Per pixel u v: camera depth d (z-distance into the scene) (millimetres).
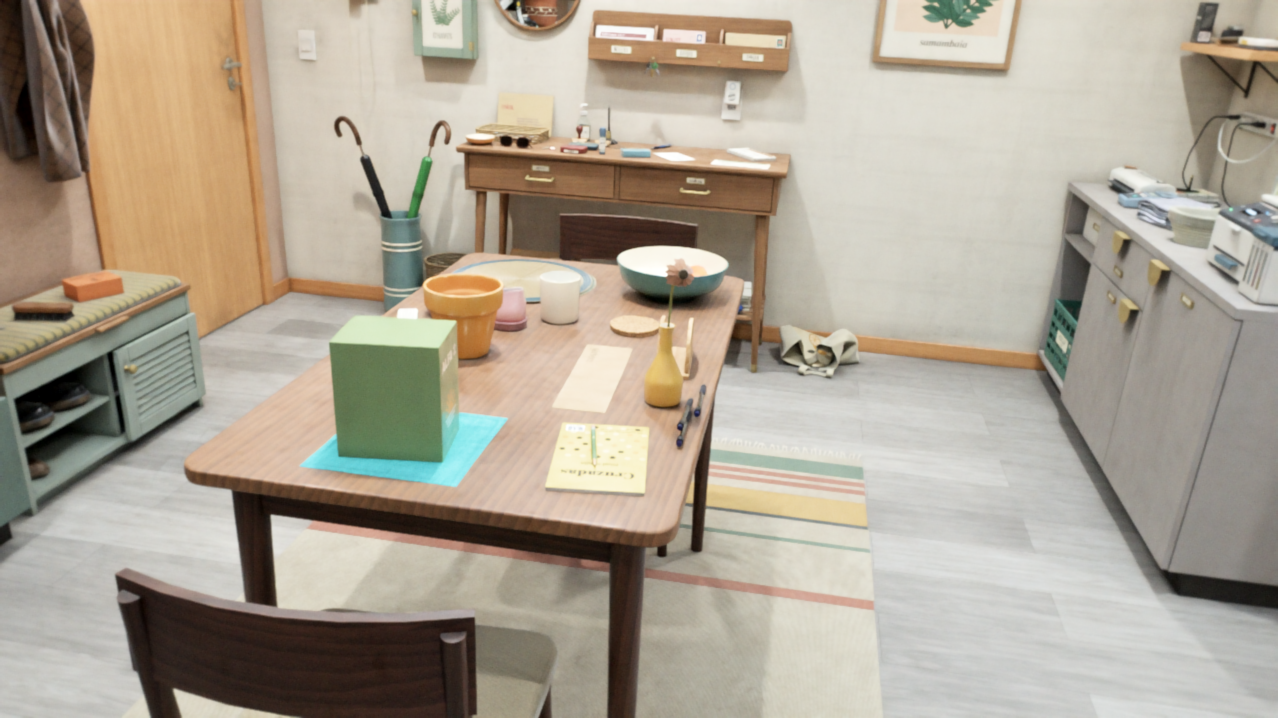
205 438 2995
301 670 950
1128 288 2851
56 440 2813
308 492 1272
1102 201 3266
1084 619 2325
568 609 2258
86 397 2720
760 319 3667
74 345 2610
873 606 2327
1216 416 2235
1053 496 2904
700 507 2459
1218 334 2223
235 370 3511
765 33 3623
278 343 3784
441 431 1324
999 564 2536
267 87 4047
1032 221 3710
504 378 1641
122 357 2777
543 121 3877
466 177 3638
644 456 1380
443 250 4195
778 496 2815
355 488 1267
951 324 3913
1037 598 2399
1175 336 2468
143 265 3401
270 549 1406
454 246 4179
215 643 956
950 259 3819
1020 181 3664
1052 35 3463
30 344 2462
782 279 3971
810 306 3992
